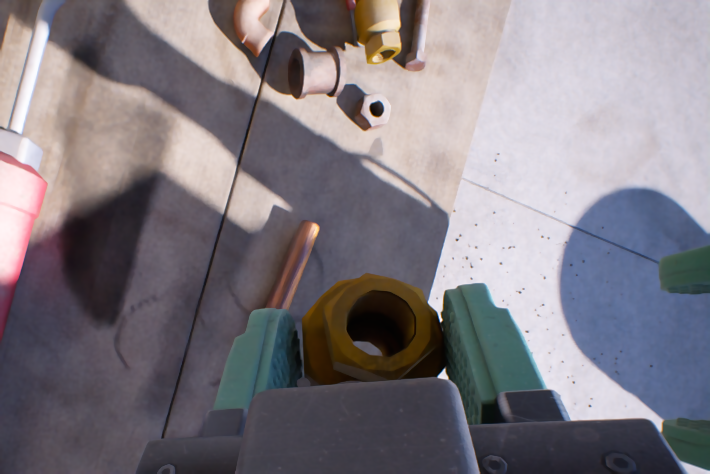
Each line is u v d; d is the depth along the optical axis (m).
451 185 0.464
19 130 0.327
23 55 0.352
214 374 0.411
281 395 0.069
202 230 0.399
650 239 1.686
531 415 0.085
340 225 0.434
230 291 0.410
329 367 0.137
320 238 0.429
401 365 0.120
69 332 0.376
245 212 0.408
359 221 0.439
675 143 1.681
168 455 0.094
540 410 0.086
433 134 0.454
